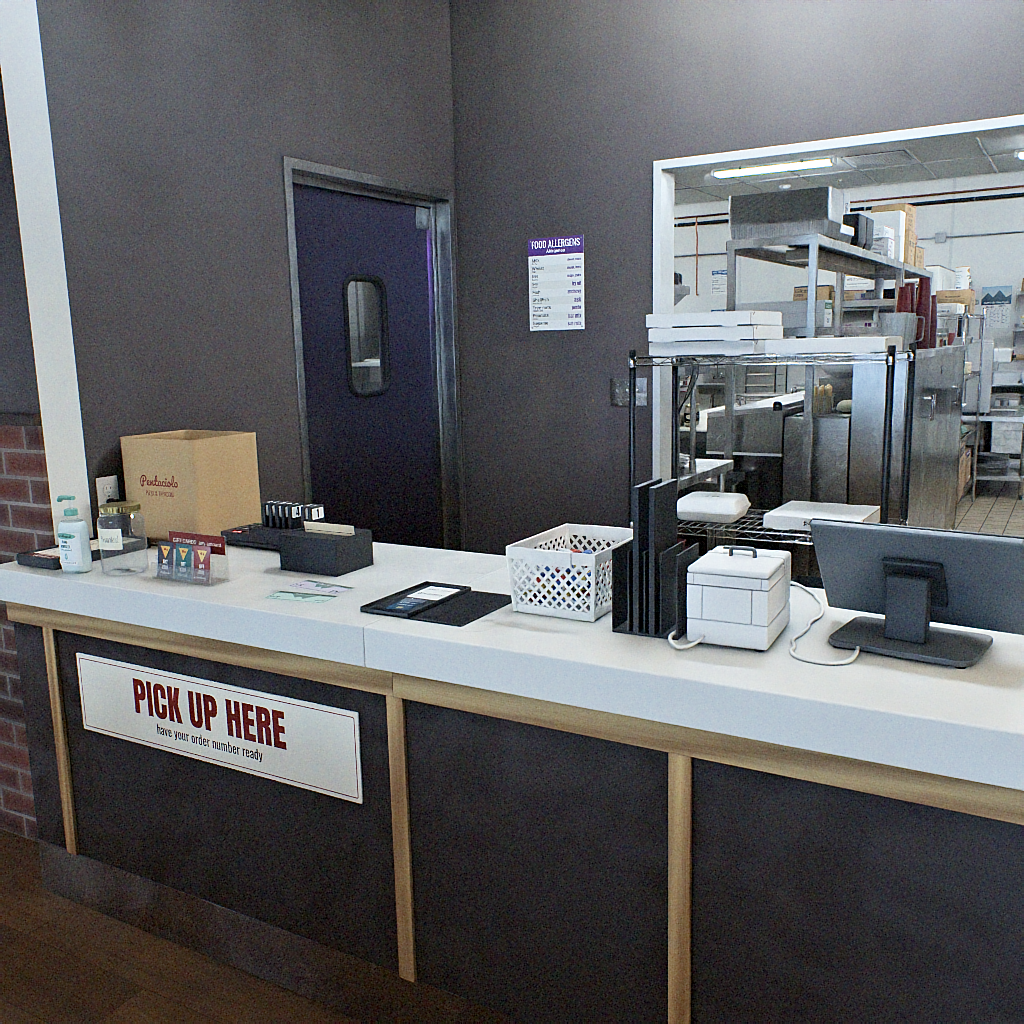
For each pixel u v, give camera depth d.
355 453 3.918
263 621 2.052
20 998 2.257
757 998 1.651
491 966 1.937
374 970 2.103
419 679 1.892
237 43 3.140
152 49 2.865
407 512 4.252
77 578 2.381
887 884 1.505
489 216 4.192
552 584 1.926
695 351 3.394
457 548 4.487
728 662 1.652
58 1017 2.189
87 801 2.539
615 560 1.820
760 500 5.278
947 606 1.723
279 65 3.304
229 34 3.110
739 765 1.582
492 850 1.887
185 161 2.993
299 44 3.379
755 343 3.307
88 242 2.725
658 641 1.775
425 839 1.970
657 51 3.713
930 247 11.211
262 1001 2.220
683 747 1.628
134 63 2.816
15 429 2.681
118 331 2.827
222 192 3.126
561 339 4.116
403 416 4.179
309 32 3.417
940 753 1.399
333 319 3.749
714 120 3.648
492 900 1.908
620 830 1.733
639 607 1.803
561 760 1.772
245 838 2.249
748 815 1.603
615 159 3.866
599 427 4.094
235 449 2.797
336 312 3.761
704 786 1.635
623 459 4.063
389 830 2.016
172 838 2.386
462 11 4.097
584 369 4.085
